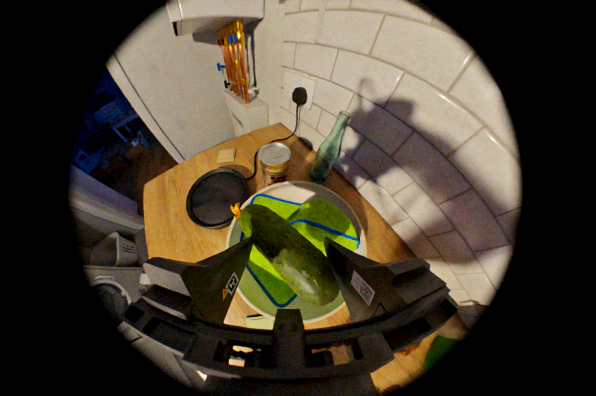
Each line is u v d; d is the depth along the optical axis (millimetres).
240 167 360
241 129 685
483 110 64
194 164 349
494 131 61
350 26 128
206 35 365
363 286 54
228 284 66
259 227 111
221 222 254
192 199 272
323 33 168
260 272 207
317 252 103
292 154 411
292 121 440
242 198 292
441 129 124
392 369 107
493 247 86
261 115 540
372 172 284
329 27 152
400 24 80
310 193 295
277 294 186
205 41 387
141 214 970
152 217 240
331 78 230
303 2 136
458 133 105
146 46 227
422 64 97
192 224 254
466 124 90
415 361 106
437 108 115
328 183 363
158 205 260
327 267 92
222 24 248
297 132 453
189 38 328
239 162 370
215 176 316
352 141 288
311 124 372
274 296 181
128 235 781
